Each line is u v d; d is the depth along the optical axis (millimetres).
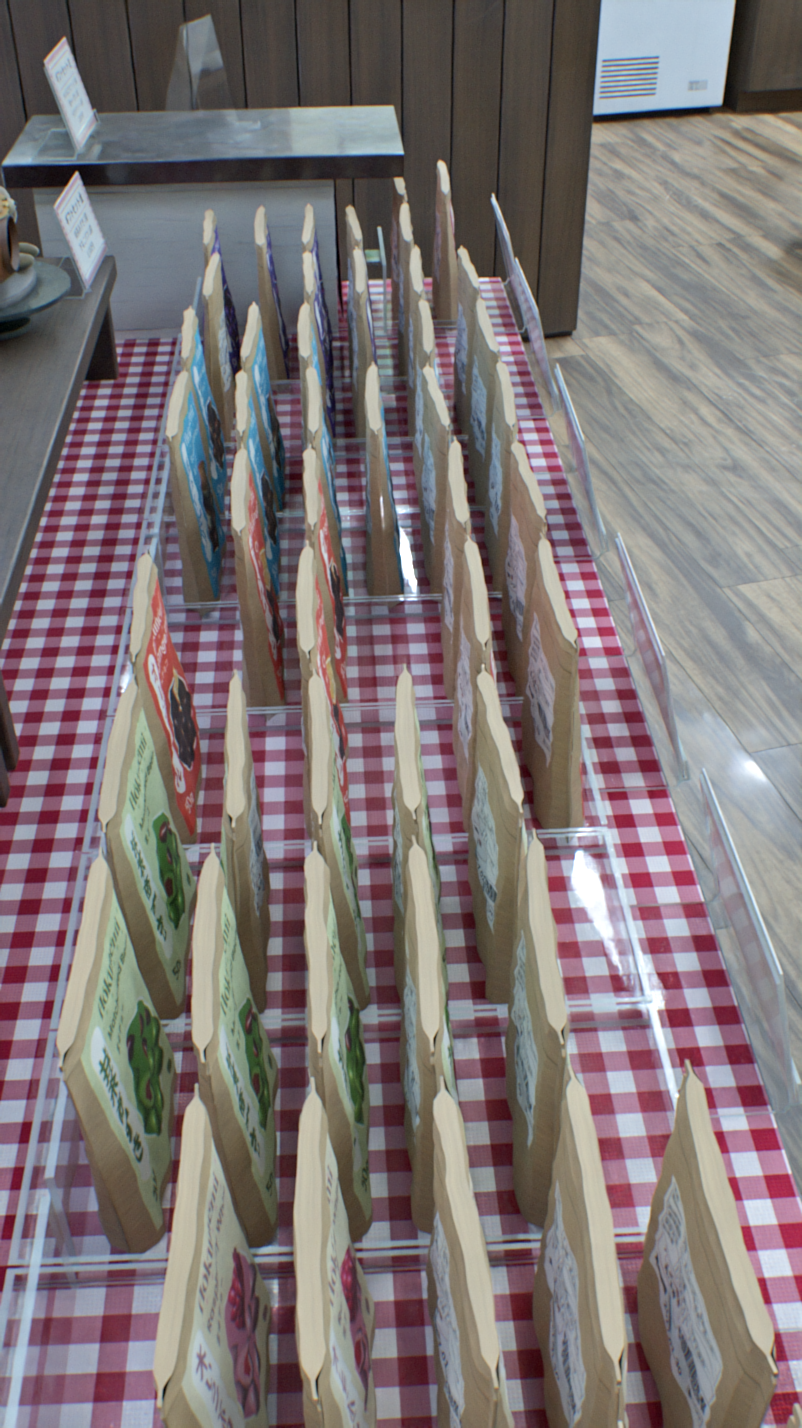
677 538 2253
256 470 780
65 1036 421
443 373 1108
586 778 704
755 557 2203
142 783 558
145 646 598
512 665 768
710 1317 380
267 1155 494
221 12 2336
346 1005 491
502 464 785
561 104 2603
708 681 1935
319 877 477
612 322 3000
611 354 2859
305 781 668
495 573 828
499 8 2462
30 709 753
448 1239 398
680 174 3893
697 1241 388
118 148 1087
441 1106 401
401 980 577
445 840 647
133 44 2328
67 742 730
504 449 774
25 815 683
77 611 831
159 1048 529
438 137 2576
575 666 594
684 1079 414
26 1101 546
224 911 482
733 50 4388
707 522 2294
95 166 1061
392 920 625
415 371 966
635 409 2645
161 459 990
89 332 934
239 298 1152
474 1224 369
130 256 1124
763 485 2398
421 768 579
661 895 636
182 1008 579
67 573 866
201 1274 372
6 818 682
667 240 3435
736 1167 520
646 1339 456
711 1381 388
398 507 931
